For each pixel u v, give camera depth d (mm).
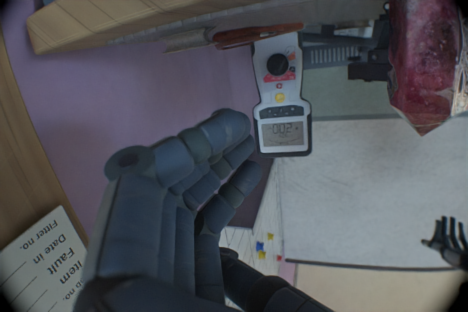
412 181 1028
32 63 142
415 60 104
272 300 83
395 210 1116
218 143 73
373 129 990
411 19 98
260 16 180
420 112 112
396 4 108
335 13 231
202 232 106
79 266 147
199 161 72
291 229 1366
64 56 165
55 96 159
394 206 1109
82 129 182
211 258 99
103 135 202
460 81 97
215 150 74
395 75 122
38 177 130
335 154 1092
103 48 200
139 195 54
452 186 974
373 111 959
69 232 142
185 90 337
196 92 369
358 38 387
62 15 113
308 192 1224
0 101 109
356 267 1332
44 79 151
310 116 408
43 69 150
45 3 124
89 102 188
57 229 134
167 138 68
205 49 401
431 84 104
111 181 58
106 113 205
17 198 118
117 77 217
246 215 414
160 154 64
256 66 391
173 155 65
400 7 104
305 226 1326
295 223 1338
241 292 96
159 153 64
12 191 115
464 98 103
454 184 967
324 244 1341
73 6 109
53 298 126
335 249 1334
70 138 172
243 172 117
